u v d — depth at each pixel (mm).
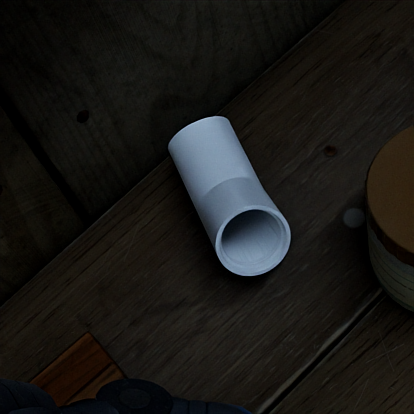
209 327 407
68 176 426
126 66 407
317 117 460
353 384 373
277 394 381
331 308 397
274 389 382
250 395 383
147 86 428
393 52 472
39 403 148
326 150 443
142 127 446
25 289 444
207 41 440
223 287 417
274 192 440
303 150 450
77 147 418
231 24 446
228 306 410
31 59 359
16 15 338
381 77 464
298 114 464
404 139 357
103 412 186
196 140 413
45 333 426
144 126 447
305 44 491
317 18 503
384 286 384
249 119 470
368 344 382
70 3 355
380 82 462
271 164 450
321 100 465
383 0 496
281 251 382
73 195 442
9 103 369
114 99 416
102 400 193
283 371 385
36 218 428
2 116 367
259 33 469
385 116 449
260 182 445
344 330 392
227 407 199
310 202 431
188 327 409
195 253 431
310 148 449
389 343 379
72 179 430
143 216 451
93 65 390
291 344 392
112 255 442
